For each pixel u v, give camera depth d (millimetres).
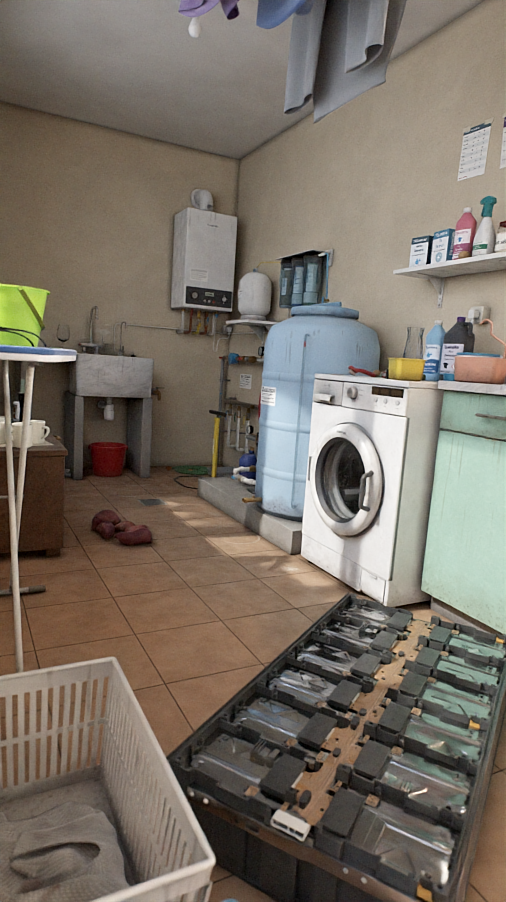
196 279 4188
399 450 2008
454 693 1340
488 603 1846
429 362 2459
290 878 925
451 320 2579
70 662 1623
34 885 861
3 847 952
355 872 862
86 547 2584
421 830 935
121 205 4152
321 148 3484
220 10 2587
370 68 1675
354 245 3204
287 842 914
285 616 2011
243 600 2123
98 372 3846
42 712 1125
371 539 2151
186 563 2466
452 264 2299
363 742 1147
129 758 1033
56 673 1133
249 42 2830
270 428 2823
